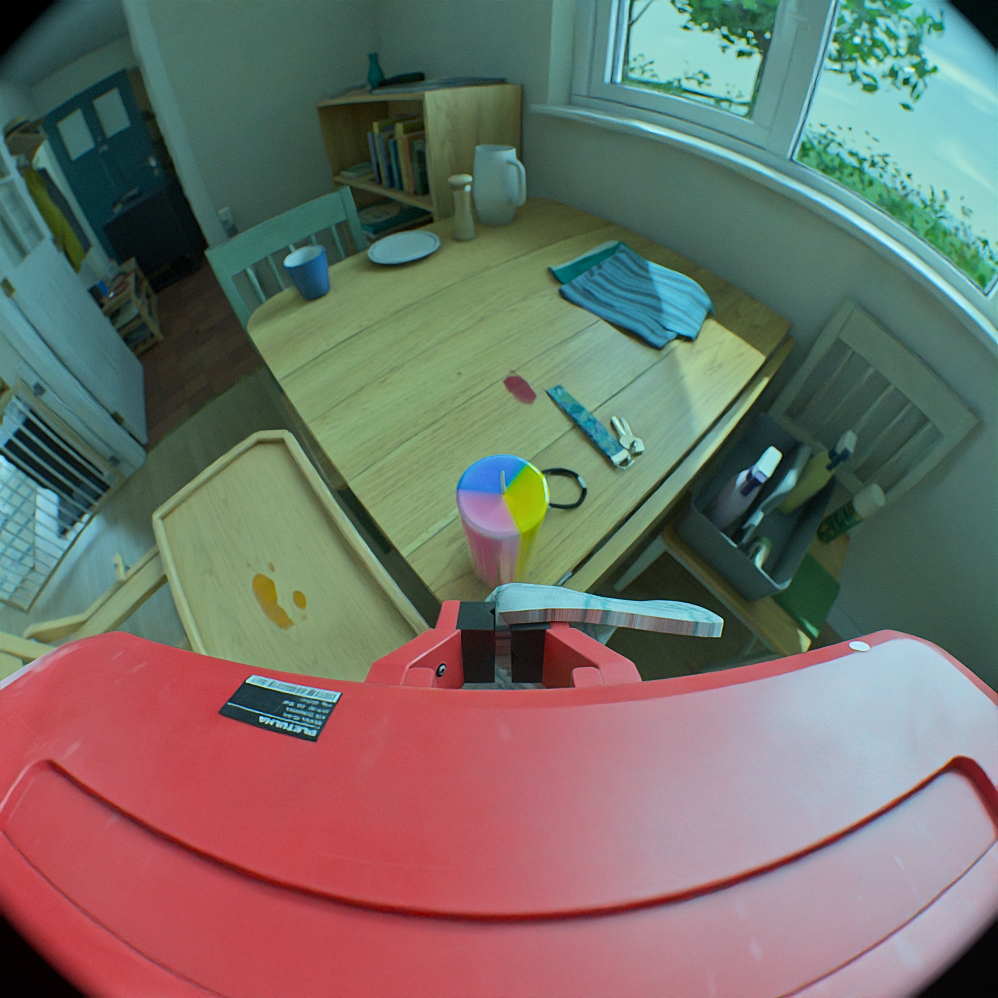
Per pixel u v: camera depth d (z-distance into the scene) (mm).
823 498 692
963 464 468
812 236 532
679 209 729
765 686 52
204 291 2165
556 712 53
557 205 918
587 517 446
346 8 656
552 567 417
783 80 380
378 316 643
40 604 997
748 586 639
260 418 1498
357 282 710
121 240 1735
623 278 671
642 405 533
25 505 1259
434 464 483
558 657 87
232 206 1028
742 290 747
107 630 369
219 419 1506
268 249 708
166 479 1347
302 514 450
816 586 665
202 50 501
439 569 416
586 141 761
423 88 641
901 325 477
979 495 450
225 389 1599
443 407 530
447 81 681
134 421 1377
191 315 2007
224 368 1685
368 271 732
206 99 654
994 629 462
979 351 348
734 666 827
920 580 668
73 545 1128
